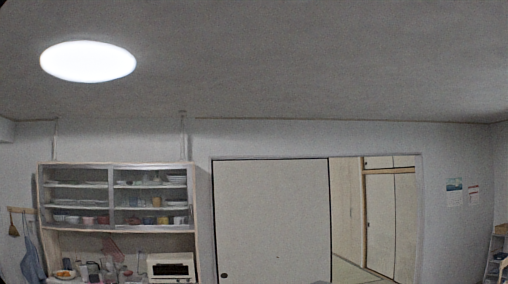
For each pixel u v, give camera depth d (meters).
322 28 1.065
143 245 2.425
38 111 2.108
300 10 0.932
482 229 3.135
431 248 2.954
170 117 2.646
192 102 2.146
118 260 2.325
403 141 3.051
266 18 0.986
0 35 0.798
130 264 2.375
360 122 2.984
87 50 1.019
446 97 2.096
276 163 2.793
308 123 2.878
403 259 3.728
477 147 3.262
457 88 1.839
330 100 2.200
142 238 2.433
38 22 0.811
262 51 1.280
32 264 2.123
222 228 2.619
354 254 5.056
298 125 2.856
